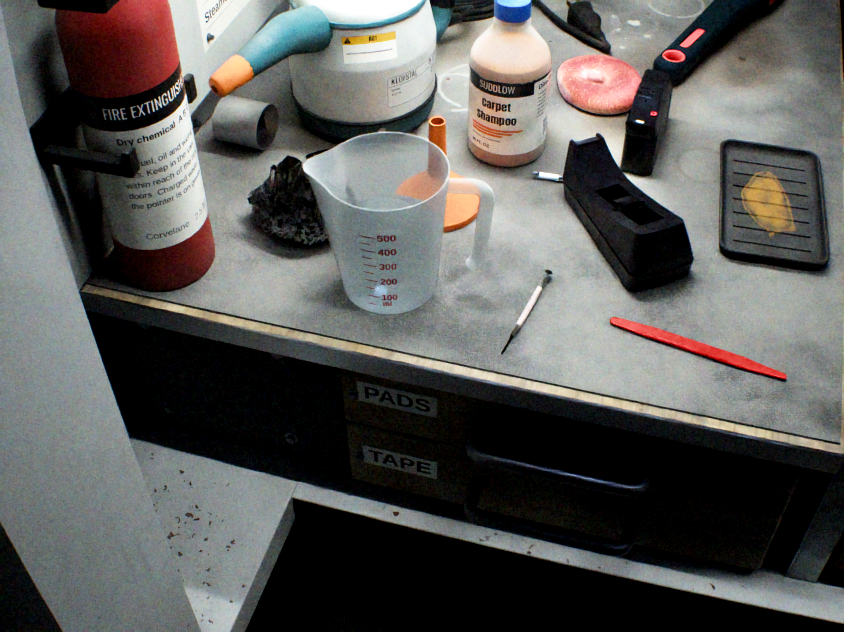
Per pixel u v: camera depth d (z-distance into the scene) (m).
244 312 0.869
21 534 0.532
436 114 1.065
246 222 0.949
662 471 0.847
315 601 1.108
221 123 1.004
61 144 0.807
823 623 0.890
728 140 1.012
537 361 0.827
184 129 0.803
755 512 0.854
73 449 0.572
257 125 0.993
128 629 0.684
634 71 1.074
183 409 1.014
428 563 1.004
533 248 0.920
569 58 1.139
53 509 0.561
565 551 0.944
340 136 1.017
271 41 0.900
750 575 0.920
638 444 0.832
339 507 0.981
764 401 0.794
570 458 0.870
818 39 1.174
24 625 0.609
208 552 0.946
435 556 0.991
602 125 1.049
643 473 0.819
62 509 0.571
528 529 0.888
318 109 1.006
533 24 1.191
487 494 0.941
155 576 0.713
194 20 0.990
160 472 1.010
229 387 0.964
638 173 0.989
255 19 1.128
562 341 0.842
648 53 1.147
